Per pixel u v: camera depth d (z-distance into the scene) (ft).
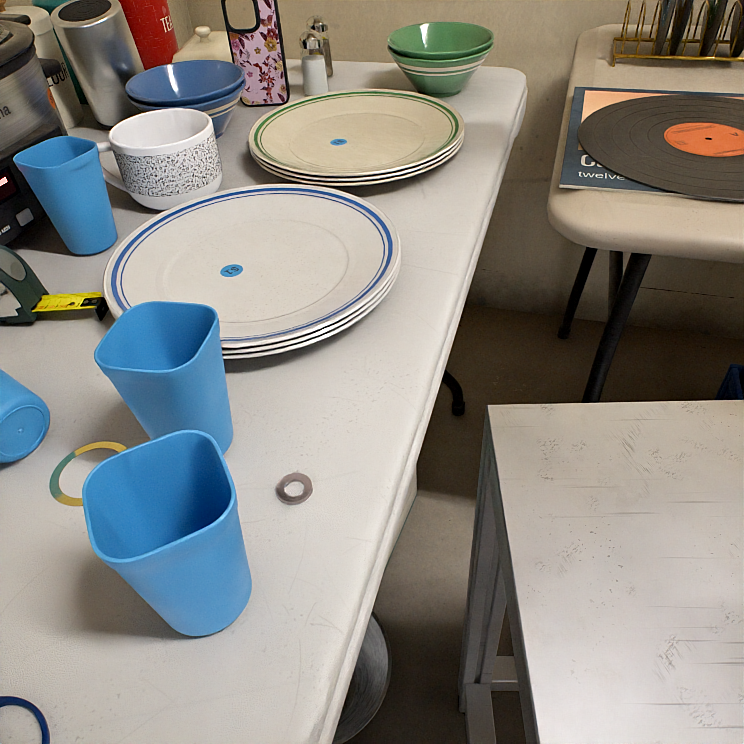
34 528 1.272
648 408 1.752
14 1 3.239
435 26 3.064
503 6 4.068
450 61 2.729
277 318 1.655
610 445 1.661
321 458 1.370
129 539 1.034
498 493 1.583
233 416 1.478
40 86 2.112
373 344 1.648
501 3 4.060
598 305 5.375
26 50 2.011
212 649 1.070
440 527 4.015
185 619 1.010
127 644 1.084
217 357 1.245
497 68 3.236
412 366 1.576
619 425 1.711
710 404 1.752
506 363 5.133
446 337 1.727
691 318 5.208
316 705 1.000
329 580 1.154
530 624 1.316
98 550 0.850
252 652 1.063
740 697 1.192
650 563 1.405
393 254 1.781
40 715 0.992
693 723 1.163
